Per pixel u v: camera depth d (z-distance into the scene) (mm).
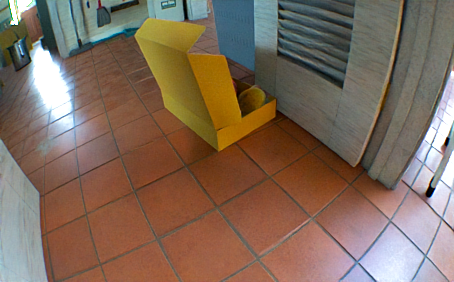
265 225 486
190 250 452
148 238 473
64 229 478
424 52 284
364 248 407
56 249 431
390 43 332
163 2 1789
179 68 518
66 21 1528
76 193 568
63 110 936
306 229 468
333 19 439
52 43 2392
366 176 554
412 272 327
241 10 860
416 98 354
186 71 498
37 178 613
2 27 2923
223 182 582
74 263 410
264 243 455
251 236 470
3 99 1321
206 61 447
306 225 475
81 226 489
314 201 519
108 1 1666
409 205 460
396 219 441
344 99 514
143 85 1005
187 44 441
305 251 429
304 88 624
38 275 328
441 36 236
